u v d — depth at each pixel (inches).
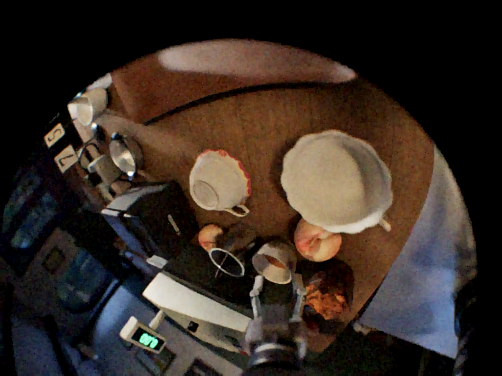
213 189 9.23
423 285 10.21
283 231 11.66
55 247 93.58
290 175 6.56
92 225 114.26
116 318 131.31
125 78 5.10
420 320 12.74
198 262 18.80
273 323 5.40
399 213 6.08
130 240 15.38
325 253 9.12
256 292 8.78
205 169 8.82
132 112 7.69
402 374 67.90
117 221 13.01
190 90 5.86
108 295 124.51
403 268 10.70
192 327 18.59
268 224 11.90
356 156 5.21
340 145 5.18
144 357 107.77
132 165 13.43
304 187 7.23
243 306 15.03
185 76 5.15
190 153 9.94
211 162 8.74
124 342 116.97
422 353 47.39
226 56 3.66
